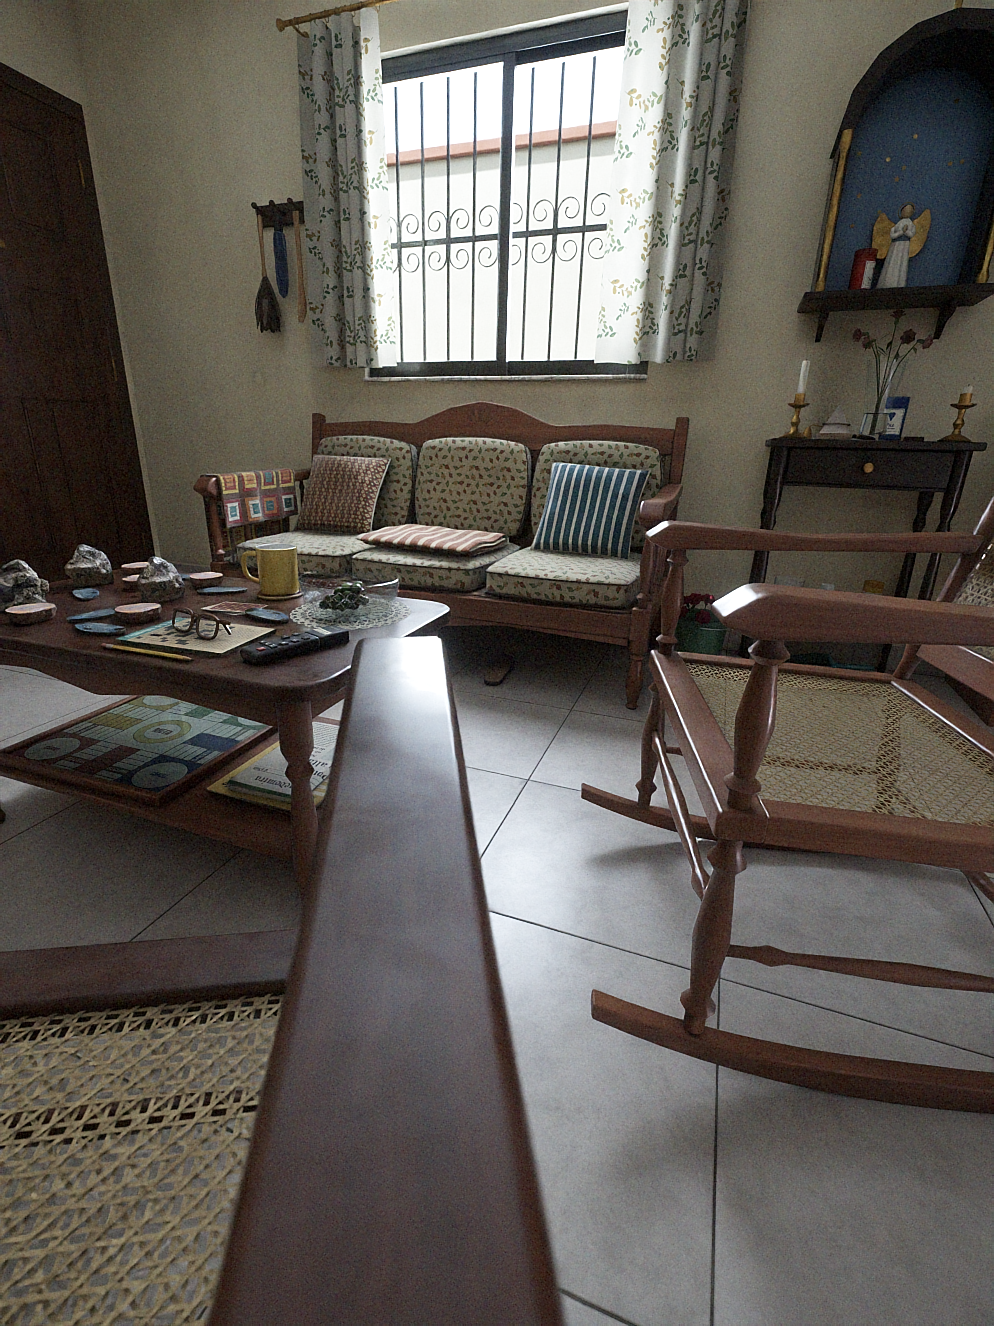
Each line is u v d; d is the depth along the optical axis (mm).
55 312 2672
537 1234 110
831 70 1824
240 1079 375
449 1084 135
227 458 3011
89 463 2908
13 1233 305
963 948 1002
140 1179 327
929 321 1924
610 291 2124
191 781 1132
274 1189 115
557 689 2016
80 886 1088
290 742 867
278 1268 103
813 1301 581
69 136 2624
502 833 1265
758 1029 852
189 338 2876
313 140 2362
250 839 992
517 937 1000
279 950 456
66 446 2796
